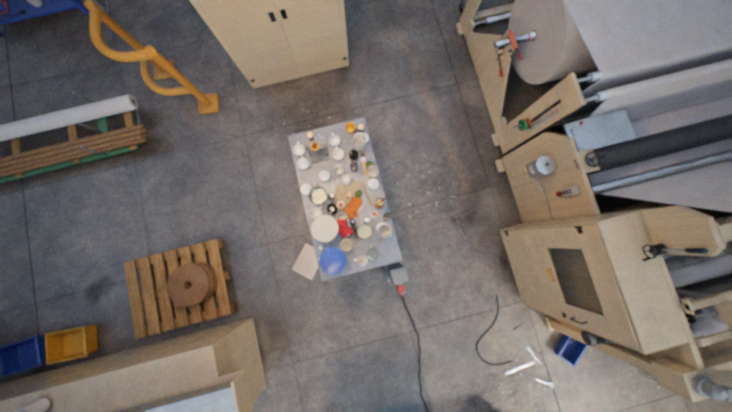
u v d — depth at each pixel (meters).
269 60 3.338
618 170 2.764
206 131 3.715
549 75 2.923
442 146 3.684
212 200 3.605
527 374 3.347
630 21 2.482
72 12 3.926
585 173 2.435
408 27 3.887
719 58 2.664
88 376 2.465
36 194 3.620
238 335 2.910
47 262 3.517
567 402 3.310
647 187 2.544
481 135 3.700
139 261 3.374
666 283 1.955
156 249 3.533
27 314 3.443
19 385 2.855
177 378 2.413
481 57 3.563
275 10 2.699
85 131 3.719
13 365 3.309
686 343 1.926
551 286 2.697
